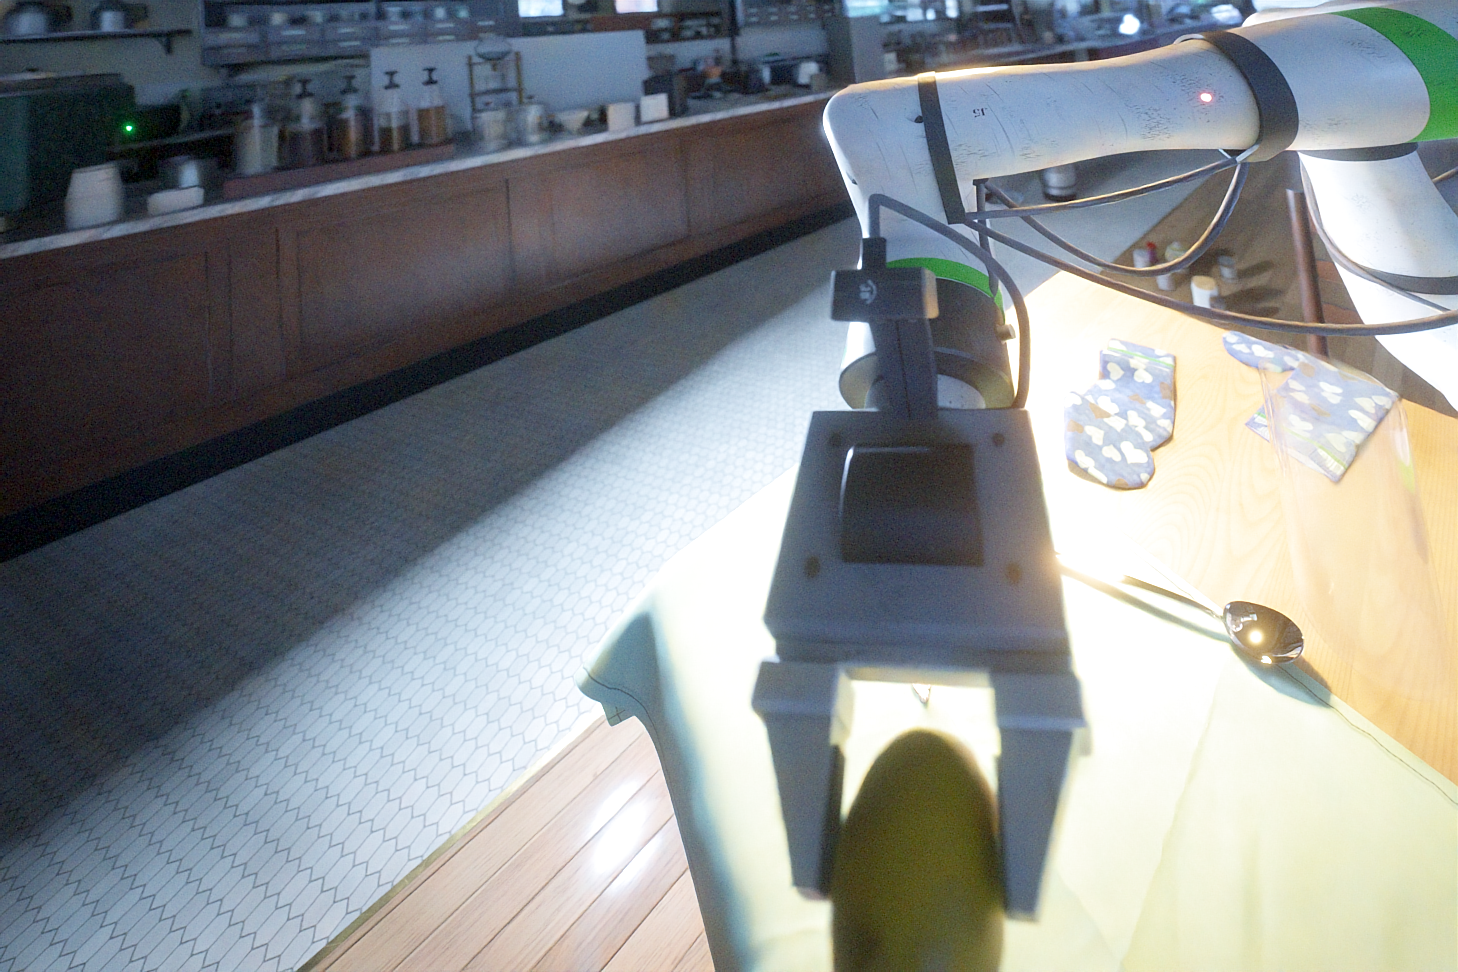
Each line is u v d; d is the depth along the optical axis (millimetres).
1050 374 653
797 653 177
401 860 634
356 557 1022
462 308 1586
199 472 1234
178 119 2752
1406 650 359
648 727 383
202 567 1024
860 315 200
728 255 2159
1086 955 252
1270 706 335
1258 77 302
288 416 1334
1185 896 267
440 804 679
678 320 1783
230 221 1306
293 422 1338
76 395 1143
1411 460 501
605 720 751
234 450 1272
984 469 215
